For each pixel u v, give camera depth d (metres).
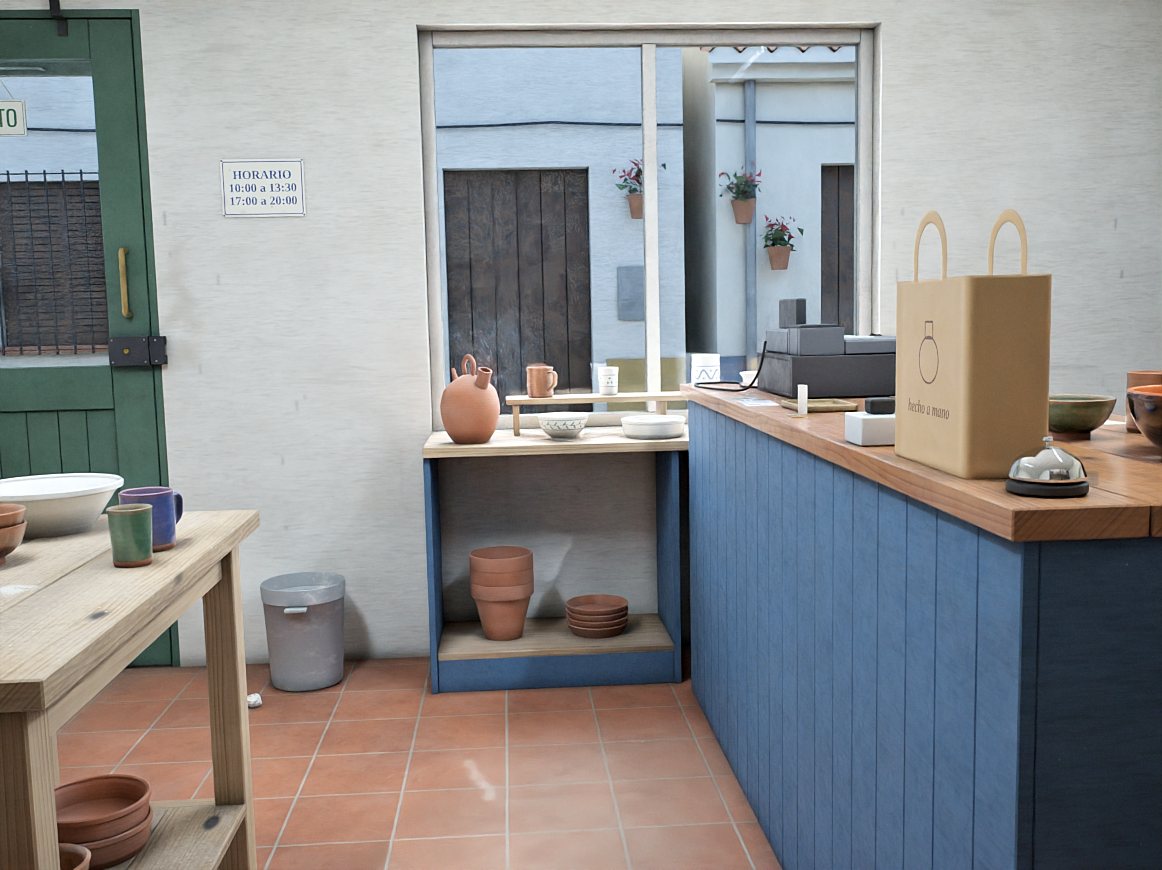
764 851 2.337
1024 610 1.163
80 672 1.266
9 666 1.208
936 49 3.634
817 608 1.938
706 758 2.832
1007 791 1.207
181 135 3.505
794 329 2.616
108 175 3.505
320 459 3.643
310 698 3.349
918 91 3.645
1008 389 1.319
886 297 3.711
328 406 3.627
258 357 3.595
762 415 2.227
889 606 1.568
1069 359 3.776
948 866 1.379
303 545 3.670
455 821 2.508
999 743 1.223
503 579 3.418
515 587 3.432
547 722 3.108
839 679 1.819
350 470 3.654
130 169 3.508
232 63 3.492
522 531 3.714
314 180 3.547
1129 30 3.669
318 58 3.508
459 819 2.518
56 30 3.449
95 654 1.313
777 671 2.247
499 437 3.506
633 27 3.615
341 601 3.470
